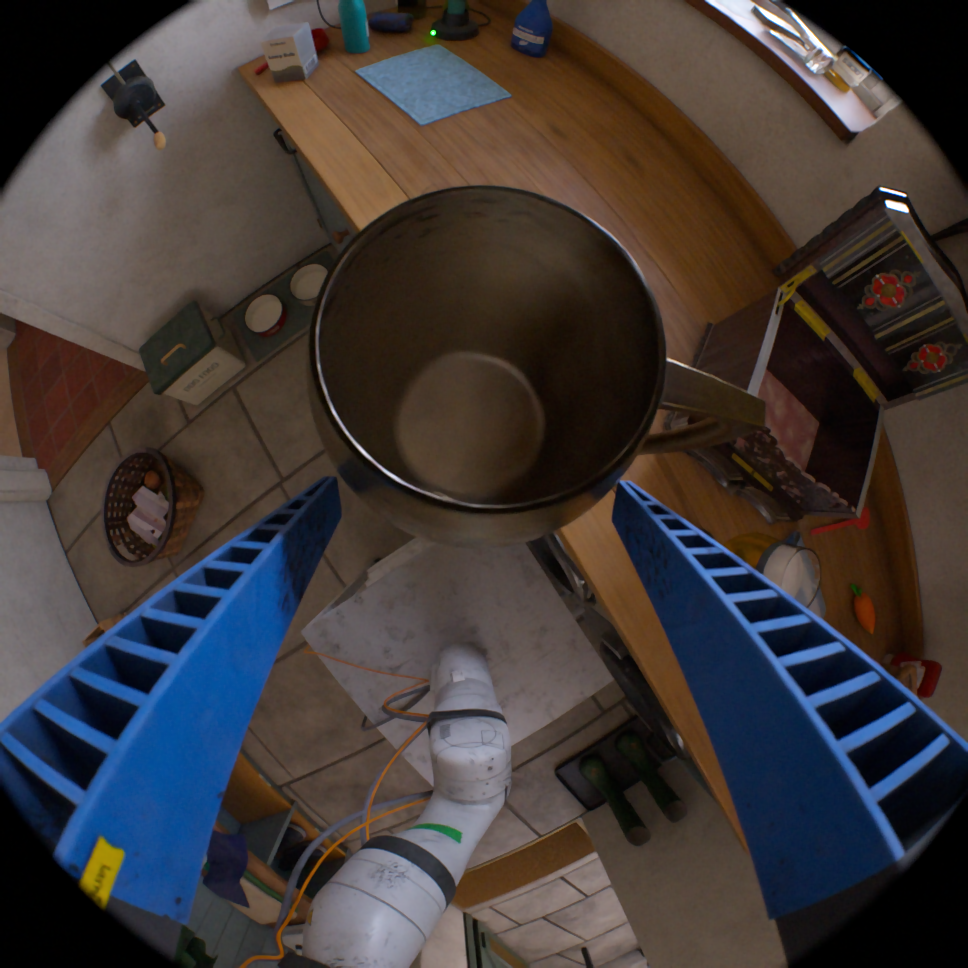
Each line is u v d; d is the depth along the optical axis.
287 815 1.199
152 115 0.411
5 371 1.127
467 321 0.169
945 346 0.229
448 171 0.487
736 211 0.522
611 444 0.131
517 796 1.405
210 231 0.891
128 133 0.404
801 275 0.326
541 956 1.424
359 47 0.449
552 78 0.505
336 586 1.344
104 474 1.240
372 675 0.662
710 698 0.059
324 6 0.393
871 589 0.566
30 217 0.351
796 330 0.385
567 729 1.425
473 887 1.380
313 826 1.269
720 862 0.829
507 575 0.685
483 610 0.681
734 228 0.534
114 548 1.062
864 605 0.525
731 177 0.477
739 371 0.384
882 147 0.212
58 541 1.189
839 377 0.392
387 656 0.665
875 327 0.291
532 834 1.412
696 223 0.526
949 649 0.436
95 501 1.233
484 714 0.428
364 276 0.104
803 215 0.420
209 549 1.296
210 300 1.172
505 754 0.370
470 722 0.413
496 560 0.684
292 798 1.311
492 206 0.087
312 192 0.928
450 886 0.217
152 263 0.821
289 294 1.321
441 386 0.188
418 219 0.088
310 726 1.328
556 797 1.421
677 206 0.523
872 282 0.255
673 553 0.079
